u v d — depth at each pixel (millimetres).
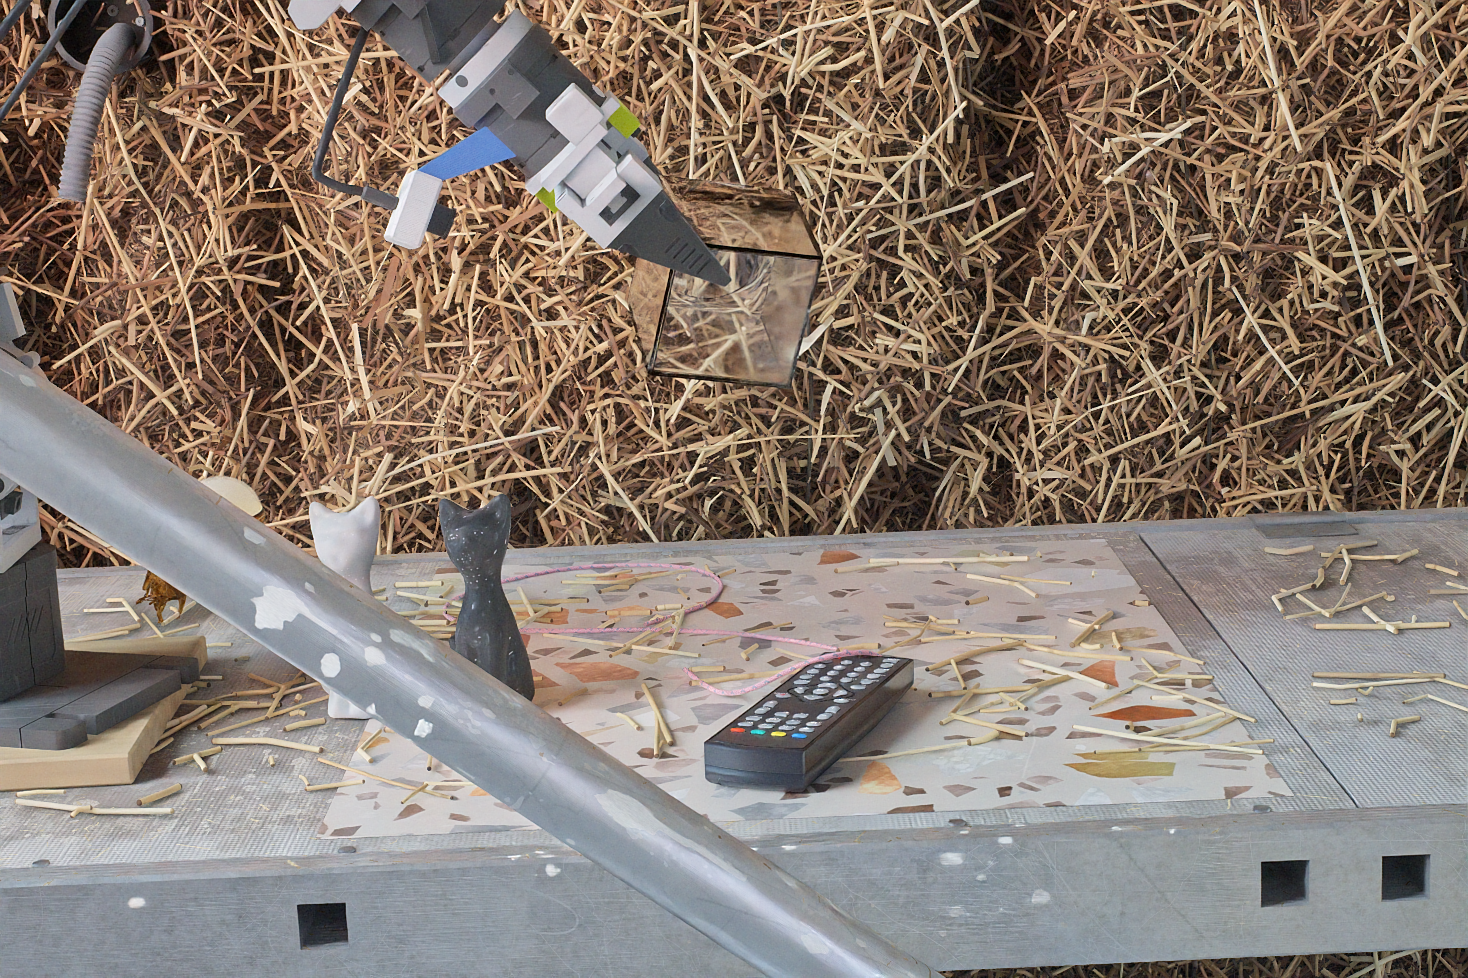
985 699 1194
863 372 1640
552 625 1371
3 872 1007
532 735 880
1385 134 1650
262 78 1649
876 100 1608
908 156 1599
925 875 999
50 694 1185
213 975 1004
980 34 1700
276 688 1257
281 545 872
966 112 1689
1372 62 1653
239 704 1228
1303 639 1278
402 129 1633
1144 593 1385
